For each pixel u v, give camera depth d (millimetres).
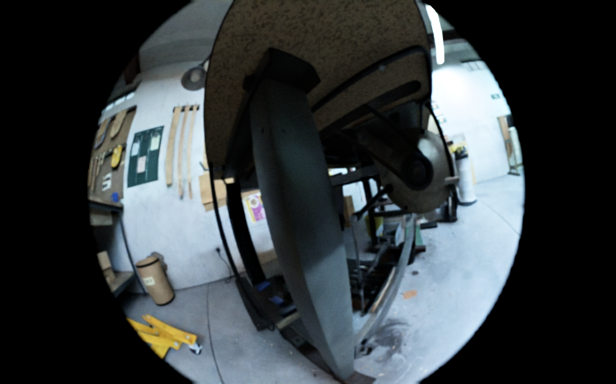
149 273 263
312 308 66
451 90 772
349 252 1040
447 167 140
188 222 784
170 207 682
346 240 1328
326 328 65
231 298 590
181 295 453
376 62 71
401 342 128
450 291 176
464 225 466
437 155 135
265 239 1236
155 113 506
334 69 94
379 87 122
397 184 206
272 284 321
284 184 68
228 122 141
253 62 68
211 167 210
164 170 663
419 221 973
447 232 577
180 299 402
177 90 656
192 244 765
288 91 81
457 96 712
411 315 225
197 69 190
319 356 176
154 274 304
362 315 270
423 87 97
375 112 176
